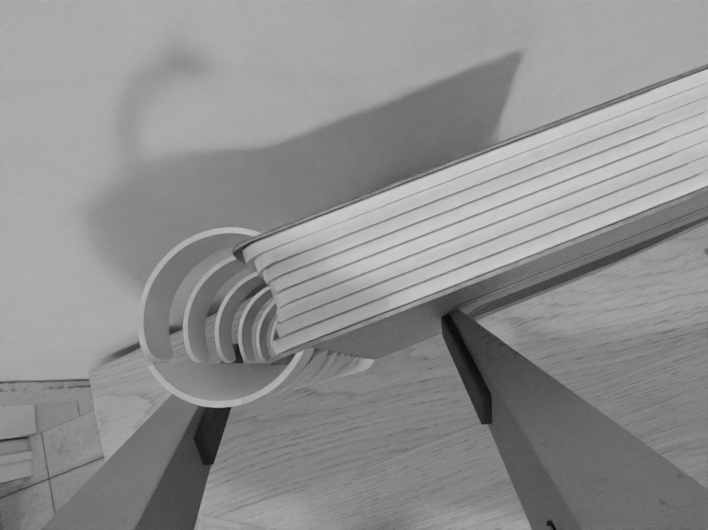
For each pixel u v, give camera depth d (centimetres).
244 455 46.2
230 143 26.9
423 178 6.4
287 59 22.4
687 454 36.7
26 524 140.7
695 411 37.2
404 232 6.3
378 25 22.5
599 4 26.9
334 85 25.4
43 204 25.7
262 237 6.4
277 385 6.1
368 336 8.1
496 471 40.1
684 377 37.9
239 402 6.0
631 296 40.2
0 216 25.2
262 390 6.1
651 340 39.1
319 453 44.4
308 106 26.3
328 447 44.3
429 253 6.2
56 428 144.9
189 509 7.3
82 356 52.8
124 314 45.5
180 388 6.2
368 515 42.1
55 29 16.8
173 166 26.9
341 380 45.3
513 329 42.2
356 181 37.1
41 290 34.8
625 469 5.5
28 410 145.2
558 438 6.2
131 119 22.3
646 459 5.6
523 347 41.6
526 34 27.2
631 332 39.6
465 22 24.4
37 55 17.4
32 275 32.3
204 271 42.9
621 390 38.9
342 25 21.7
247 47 20.9
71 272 34.0
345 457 43.7
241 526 44.7
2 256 28.8
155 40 18.8
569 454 5.8
